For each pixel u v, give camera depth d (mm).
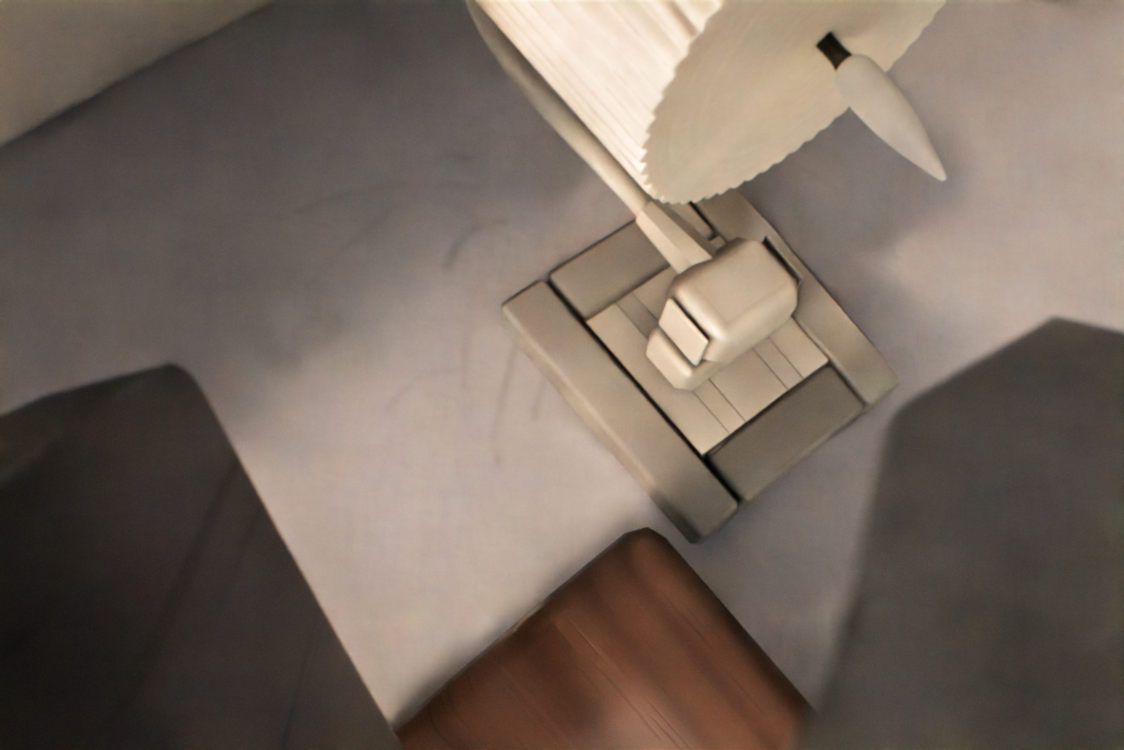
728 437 241
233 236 209
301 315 214
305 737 84
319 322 215
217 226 207
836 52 138
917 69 281
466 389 227
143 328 200
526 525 230
